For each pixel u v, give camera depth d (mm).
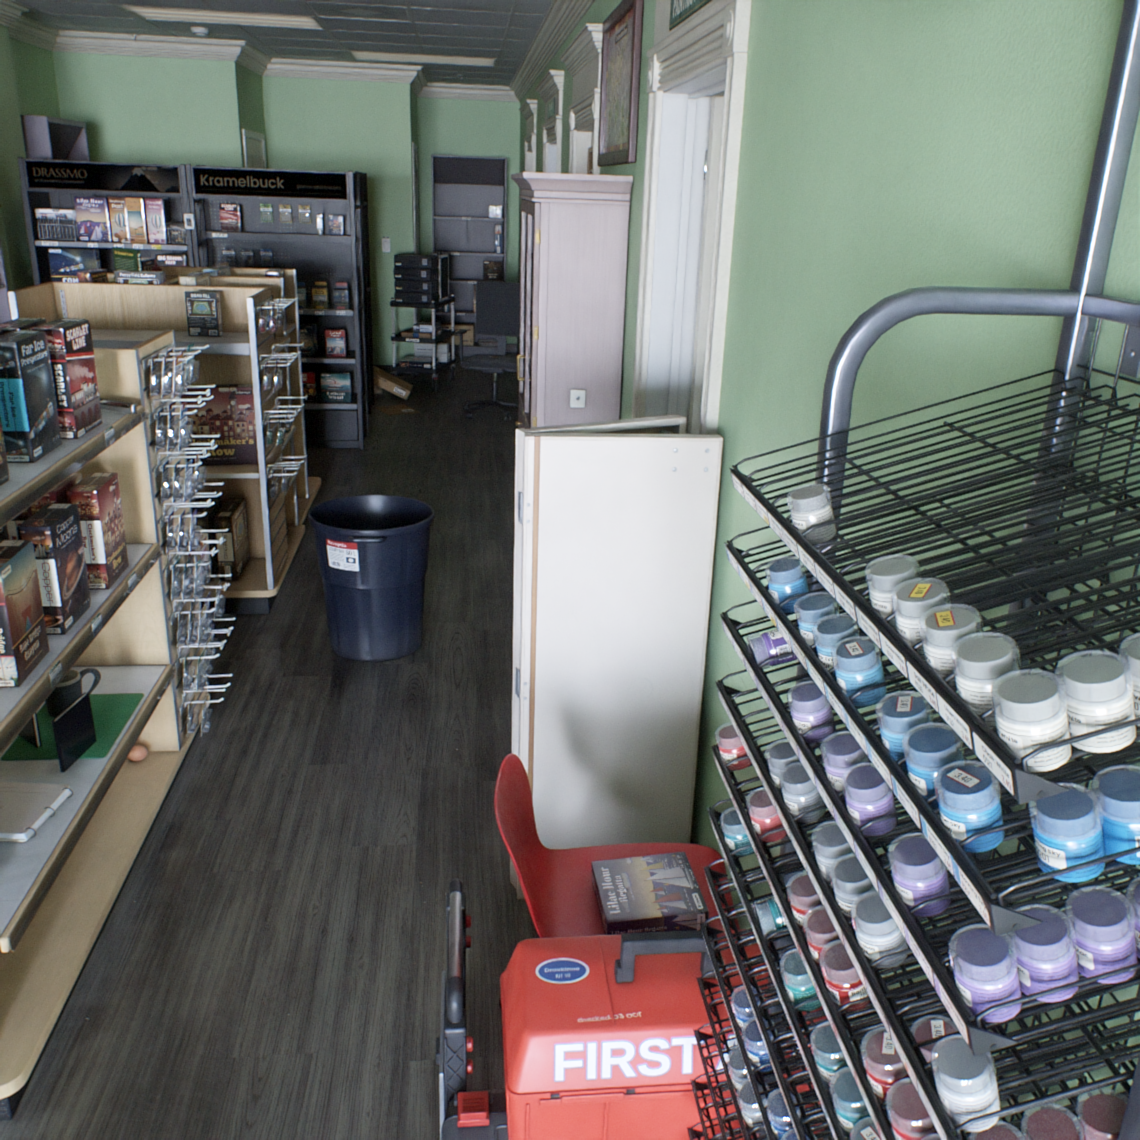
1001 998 562
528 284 4355
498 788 2036
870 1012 877
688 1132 1325
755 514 2273
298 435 5706
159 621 3080
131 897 2763
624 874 2135
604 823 2755
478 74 9808
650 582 2534
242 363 4574
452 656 4232
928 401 1429
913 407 1477
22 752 2619
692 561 2527
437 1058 2265
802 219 1953
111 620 3064
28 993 2263
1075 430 871
